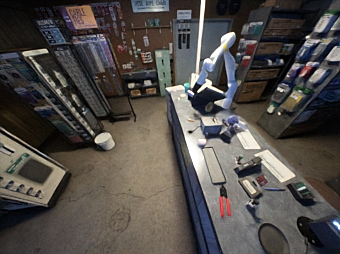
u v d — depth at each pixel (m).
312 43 1.331
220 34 3.299
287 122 1.920
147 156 2.028
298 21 2.026
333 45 1.225
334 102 1.678
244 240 0.470
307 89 1.511
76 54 1.935
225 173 0.714
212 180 0.672
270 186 0.636
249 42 2.260
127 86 3.587
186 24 2.874
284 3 1.806
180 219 1.307
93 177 1.748
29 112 2.108
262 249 0.444
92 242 1.163
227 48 0.854
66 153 2.143
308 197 0.545
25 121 2.022
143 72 3.256
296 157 1.862
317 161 1.779
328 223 0.372
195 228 1.156
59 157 2.072
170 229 1.238
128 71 3.209
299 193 0.563
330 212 0.520
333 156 1.832
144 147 2.191
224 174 0.710
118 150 2.157
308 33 2.850
